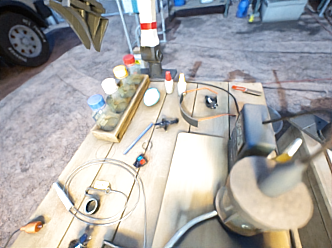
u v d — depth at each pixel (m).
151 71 0.692
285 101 1.238
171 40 2.436
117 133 0.470
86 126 1.428
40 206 0.396
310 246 0.462
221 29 2.403
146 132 0.502
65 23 4.589
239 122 0.300
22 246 0.342
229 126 0.467
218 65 1.744
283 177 0.146
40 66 2.615
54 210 0.383
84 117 1.520
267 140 0.234
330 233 0.403
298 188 0.182
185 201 0.332
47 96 1.909
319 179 0.465
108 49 2.624
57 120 1.558
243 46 1.936
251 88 0.560
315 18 2.117
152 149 0.455
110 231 0.333
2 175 1.210
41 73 2.413
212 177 0.356
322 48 1.633
